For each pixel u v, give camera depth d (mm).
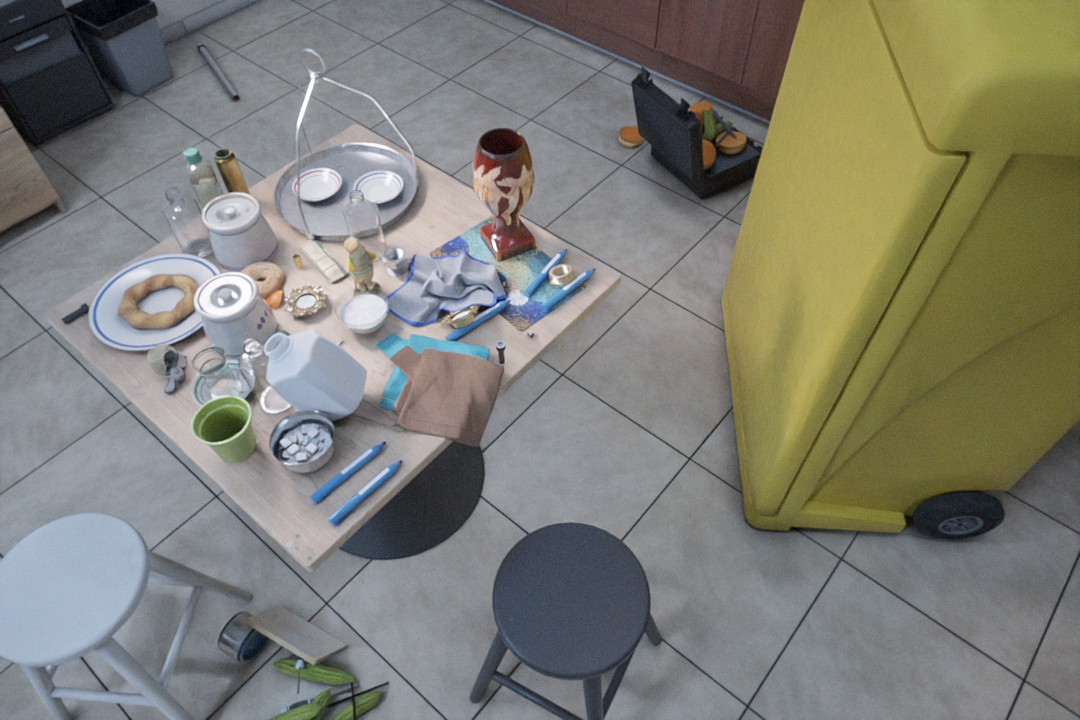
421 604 1861
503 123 3059
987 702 1714
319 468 1272
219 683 1752
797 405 1586
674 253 2599
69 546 1483
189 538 1972
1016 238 1179
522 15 3559
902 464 1741
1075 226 1154
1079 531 1965
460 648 1796
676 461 2101
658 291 2491
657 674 1756
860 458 1732
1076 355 1412
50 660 1351
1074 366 1436
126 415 2209
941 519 1851
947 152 1060
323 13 3602
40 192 2627
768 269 1881
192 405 1353
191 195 2803
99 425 2188
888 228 1180
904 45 1154
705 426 2170
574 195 2787
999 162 1055
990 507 1805
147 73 3170
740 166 2715
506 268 1552
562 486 2056
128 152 2963
